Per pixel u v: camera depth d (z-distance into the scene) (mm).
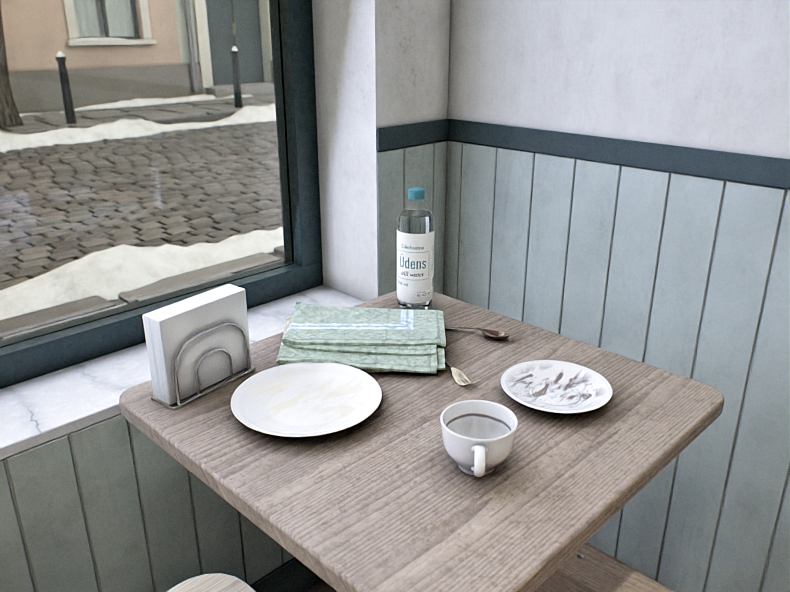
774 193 1121
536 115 1397
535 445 861
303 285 1626
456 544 698
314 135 1537
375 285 1537
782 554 1267
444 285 1701
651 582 1025
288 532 716
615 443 865
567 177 1379
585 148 1331
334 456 839
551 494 772
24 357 1212
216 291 997
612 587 1016
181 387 951
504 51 1411
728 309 1221
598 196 1342
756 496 1274
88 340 1287
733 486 1301
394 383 1008
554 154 1382
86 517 1166
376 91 1385
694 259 1241
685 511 1386
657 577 1479
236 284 1502
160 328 902
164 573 1311
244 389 957
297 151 1516
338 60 1435
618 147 1283
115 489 1190
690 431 894
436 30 1460
